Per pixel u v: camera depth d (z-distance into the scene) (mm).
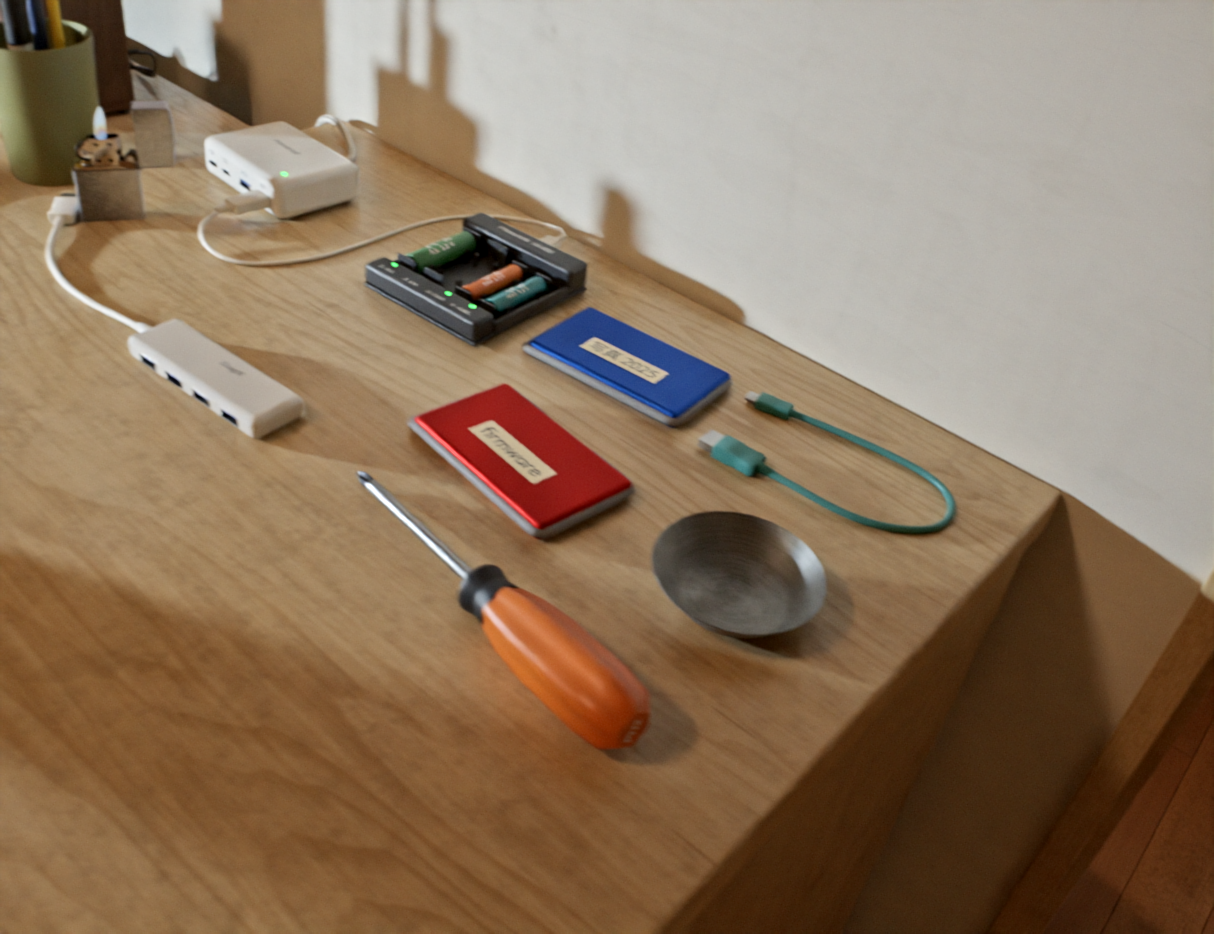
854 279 602
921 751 642
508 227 683
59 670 397
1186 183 469
